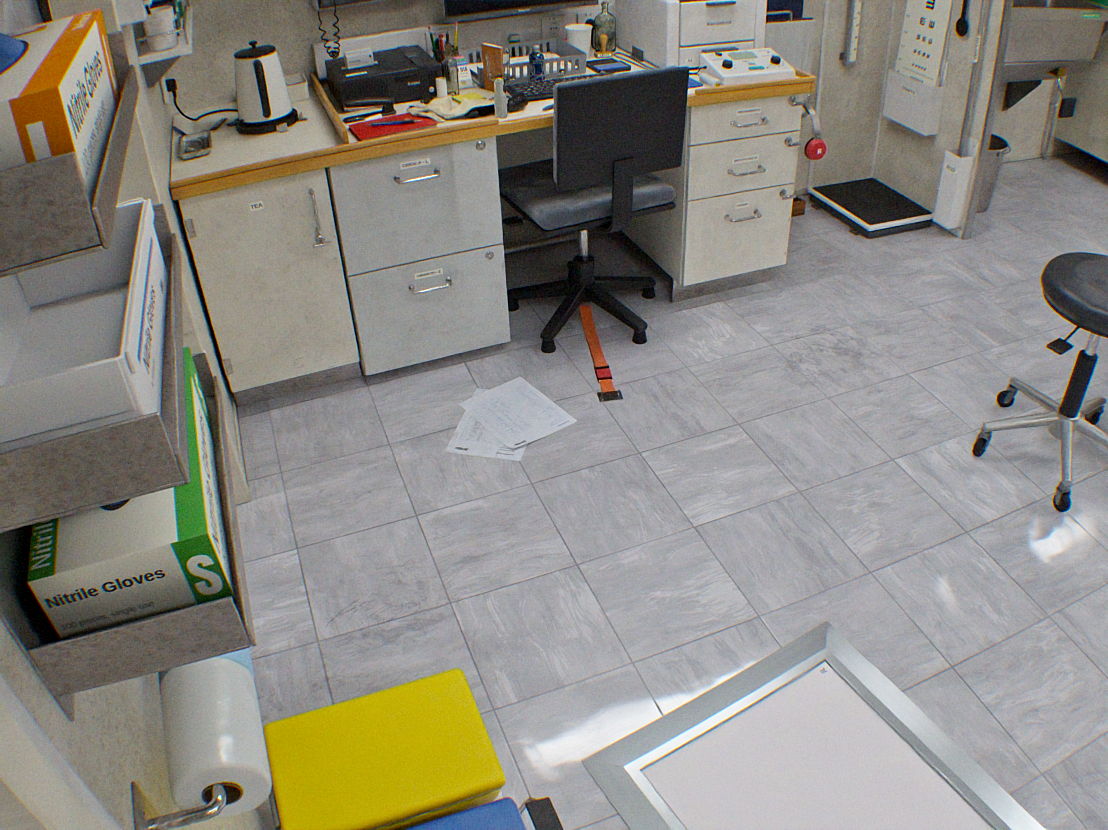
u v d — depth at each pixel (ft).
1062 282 6.172
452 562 6.579
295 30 8.304
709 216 8.808
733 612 6.078
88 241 1.169
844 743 5.140
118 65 1.865
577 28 8.881
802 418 7.824
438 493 7.209
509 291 9.446
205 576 1.746
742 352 8.718
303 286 7.623
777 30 9.757
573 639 5.953
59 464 1.345
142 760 2.103
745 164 8.602
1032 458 7.224
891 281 9.821
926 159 10.929
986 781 4.808
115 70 1.868
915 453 7.363
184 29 5.982
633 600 6.214
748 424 7.786
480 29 8.857
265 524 6.966
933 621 5.883
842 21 10.496
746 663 5.716
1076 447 7.308
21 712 1.398
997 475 7.075
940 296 9.524
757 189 8.851
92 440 1.346
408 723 3.615
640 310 9.439
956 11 9.581
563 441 7.695
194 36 7.946
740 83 8.117
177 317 1.834
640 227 9.828
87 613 1.678
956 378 8.235
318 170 7.078
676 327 9.137
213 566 1.740
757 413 7.909
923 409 7.858
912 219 10.755
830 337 8.892
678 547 6.615
